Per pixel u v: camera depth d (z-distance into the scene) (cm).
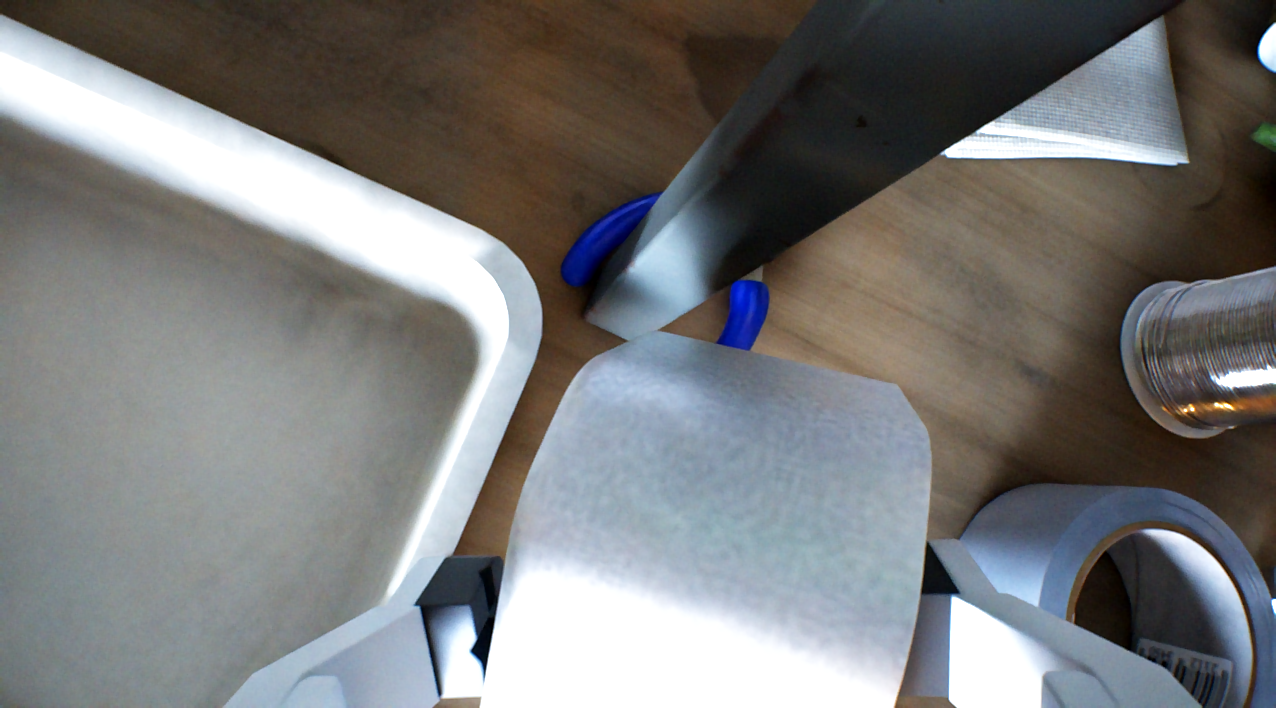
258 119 23.8
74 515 20.4
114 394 21.1
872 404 11.7
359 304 23.2
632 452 10.1
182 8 23.8
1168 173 33.8
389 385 23.1
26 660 19.6
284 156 16.5
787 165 11.4
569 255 24.4
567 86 26.8
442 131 25.3
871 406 11.5
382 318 23.3
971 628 9.3
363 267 20.4
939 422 28.4
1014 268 30.6
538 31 26.9
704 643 9.3
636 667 9.6
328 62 24.7
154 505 20.9
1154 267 32.6
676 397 10.7
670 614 9.3
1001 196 31.1
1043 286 30.9
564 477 10.0
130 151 18.1
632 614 9.5
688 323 26.4
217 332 22.1
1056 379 30.2
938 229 30.0
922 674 10.0
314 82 24.5
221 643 20.8
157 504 21.0
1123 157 32.8
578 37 27.3
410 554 15.9
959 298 29.7
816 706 8.9
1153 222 33.1
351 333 23.1
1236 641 25.2
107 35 23.0
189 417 21.5
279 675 9.2
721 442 10.1
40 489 20.3
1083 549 23.7
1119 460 30.3
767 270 27.6
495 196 25.4
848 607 8.8
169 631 20.5
